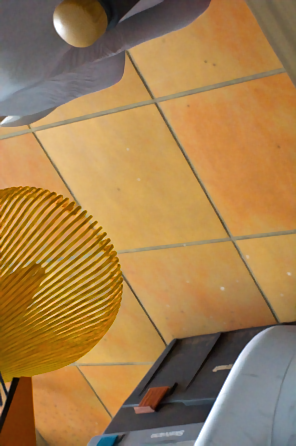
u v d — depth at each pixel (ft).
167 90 6.003
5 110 3.180
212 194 6.370
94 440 6.850
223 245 6.616
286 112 5.686
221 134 6.019
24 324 0.944
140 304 7.436
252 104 5.765
